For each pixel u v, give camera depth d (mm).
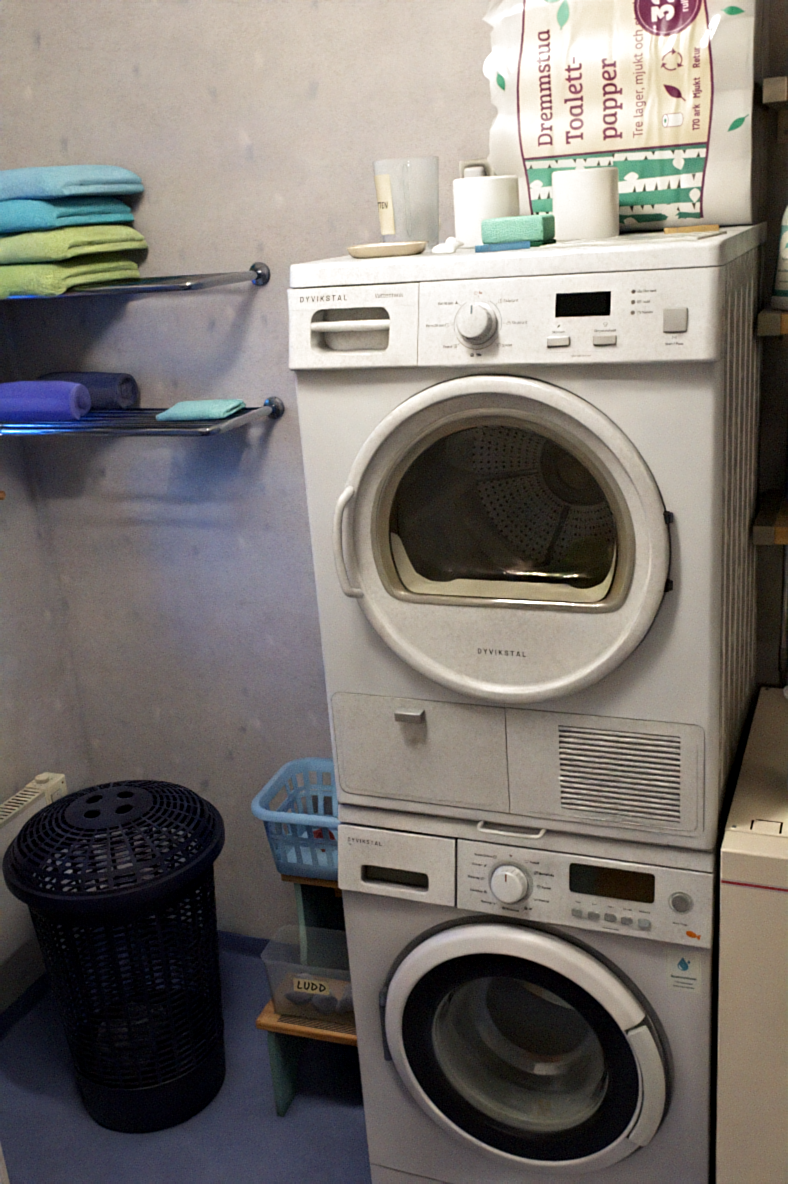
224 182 2313
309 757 2582
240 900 2910
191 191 2346
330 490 1713
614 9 1721
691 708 1612
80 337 2554
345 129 2189
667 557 1542
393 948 1934
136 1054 2322
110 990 2612
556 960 1781
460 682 1712
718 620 1577
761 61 1812
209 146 2300
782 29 1873
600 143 1784
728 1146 1776
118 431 2280
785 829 1660
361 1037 2024
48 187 2110
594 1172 1928
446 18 2058
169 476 2584
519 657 1677
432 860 1851
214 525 2582
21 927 2642
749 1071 1720
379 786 1848
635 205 1792
